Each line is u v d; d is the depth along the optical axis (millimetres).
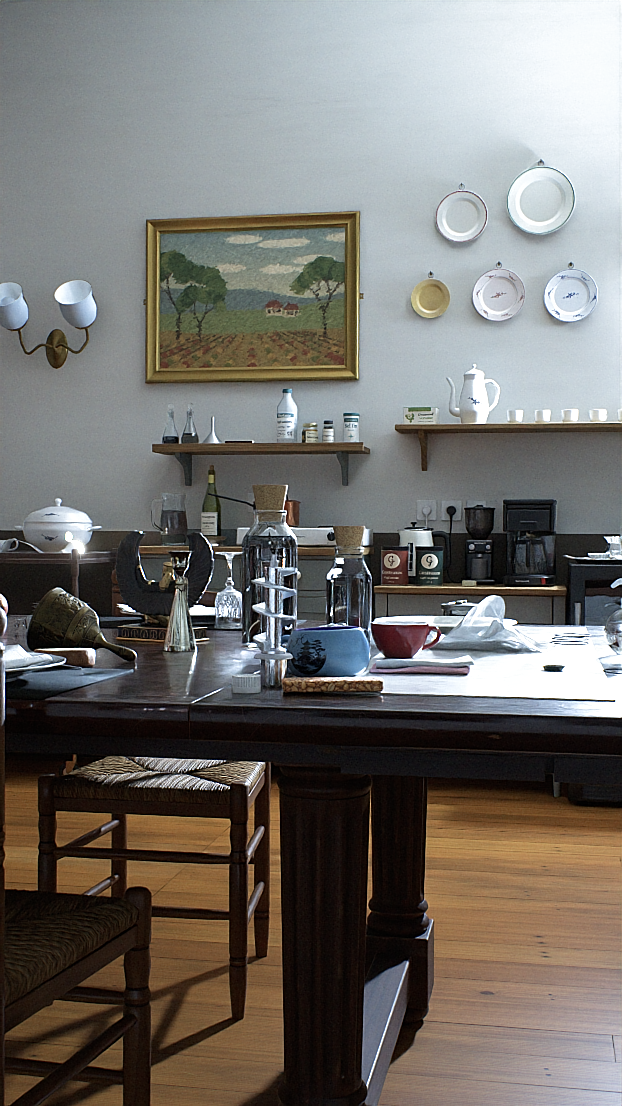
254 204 5176
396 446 5087
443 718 1331
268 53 5153
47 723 1412
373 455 5105
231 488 5216
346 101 5098
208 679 1618
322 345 5126
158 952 2845
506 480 5009
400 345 5077
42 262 5349
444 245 5037
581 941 2942
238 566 4801
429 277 5043
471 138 5009
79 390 5329
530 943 2925
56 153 5328
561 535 4974
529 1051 2311
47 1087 1477
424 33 5036
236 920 2443
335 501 5137
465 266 5023
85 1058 1562
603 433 4937
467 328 5026
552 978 2694
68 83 5313
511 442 5003
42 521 4956
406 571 4691
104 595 5326
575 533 4964
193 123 5217
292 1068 1615
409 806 2409
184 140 5225
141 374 5278
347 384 5119
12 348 5381
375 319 5093
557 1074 2213
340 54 5099
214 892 3326
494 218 4999
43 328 5354
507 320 4997
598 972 2733
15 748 1599
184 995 2581
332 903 1584
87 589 5339
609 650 2070
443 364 5046
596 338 4935
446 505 5045
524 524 4666
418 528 4860
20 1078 2183
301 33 5127
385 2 5062
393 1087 2156
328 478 5141
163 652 1985
